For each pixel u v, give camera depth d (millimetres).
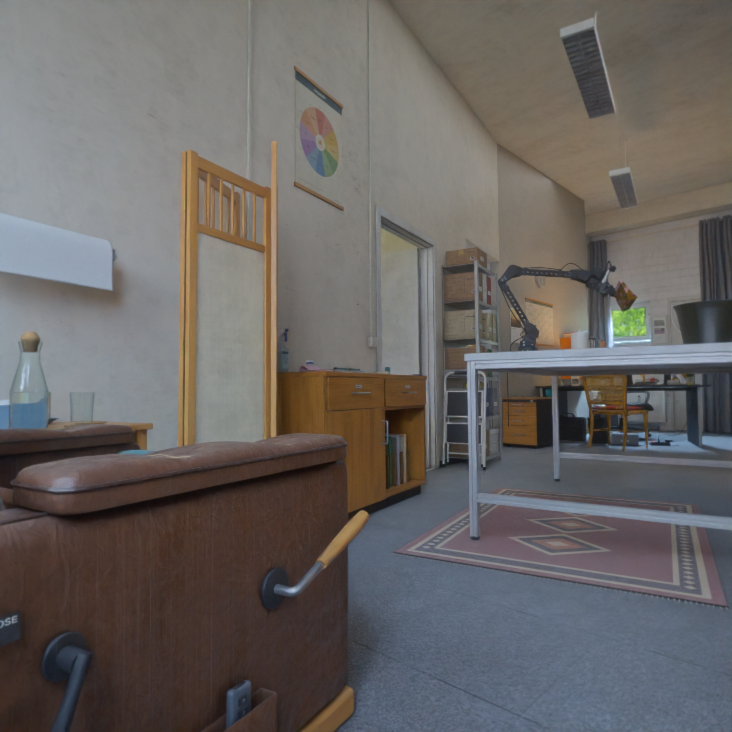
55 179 1911
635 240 9197
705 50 4881
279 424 2739
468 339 4883
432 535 2538
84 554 645
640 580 1927
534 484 3904
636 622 1595
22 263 1670
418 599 1781
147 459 728
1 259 1619
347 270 3576
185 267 2169
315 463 1028
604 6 4310
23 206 1815
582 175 7729
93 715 647
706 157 7151
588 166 7416
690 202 8366
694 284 8563
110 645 669
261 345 2515
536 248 7396
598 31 4612
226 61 2665
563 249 8078
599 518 2848
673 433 8115
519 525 2713
